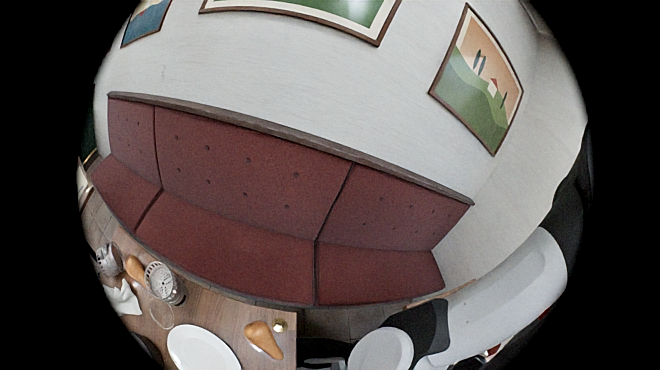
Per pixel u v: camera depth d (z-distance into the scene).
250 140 0.555
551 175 0.314
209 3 0.229
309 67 0.489
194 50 0.349
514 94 0.486
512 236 0.547
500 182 0.755
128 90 0.263
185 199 0.652
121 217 0.265
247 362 0.145
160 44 0.239
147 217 0.419
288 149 0.592
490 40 0.337
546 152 0.362
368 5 0.348
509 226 0.597
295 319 0.302
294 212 0.751
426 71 0.499
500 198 0.730
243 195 0.671
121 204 0.299
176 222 0.534
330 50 0.457
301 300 0.571
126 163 0.439
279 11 0.335
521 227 0.497
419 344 0.071
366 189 0.723
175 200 0.612
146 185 0.520
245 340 0.197
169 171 0.554
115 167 0.342
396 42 0.438
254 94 0.521
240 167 0.605
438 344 0.059
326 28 0.407
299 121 0.604
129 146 0.401
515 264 0.057
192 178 0.597
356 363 0.082
